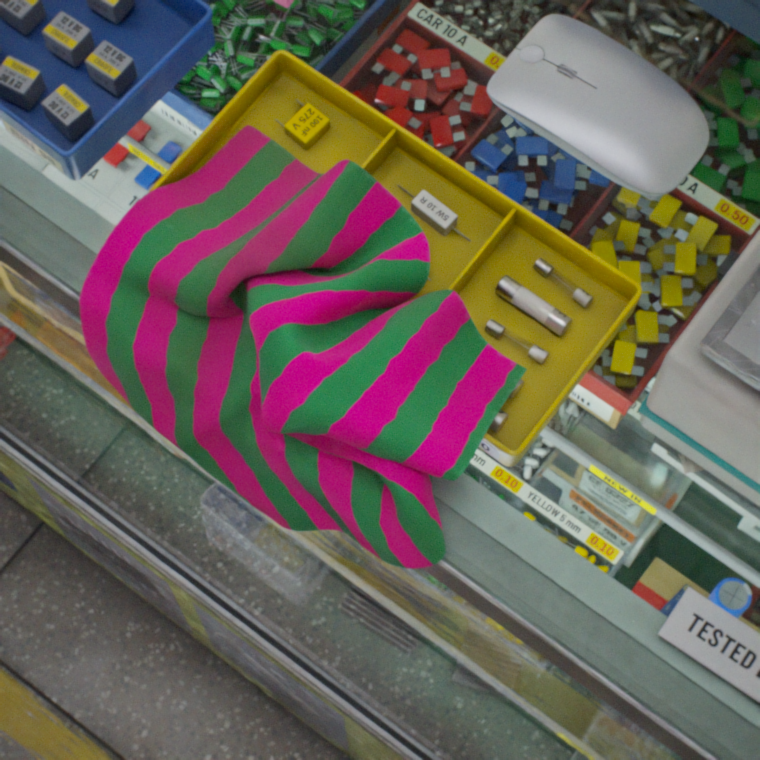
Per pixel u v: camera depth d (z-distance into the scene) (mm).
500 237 788
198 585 1363
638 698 717
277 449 760
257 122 817
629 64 807
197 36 813
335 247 763
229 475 800
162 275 764
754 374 663
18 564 1712
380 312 773
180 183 793
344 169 763
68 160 787
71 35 813
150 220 775
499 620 758
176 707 1659
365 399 713
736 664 721
